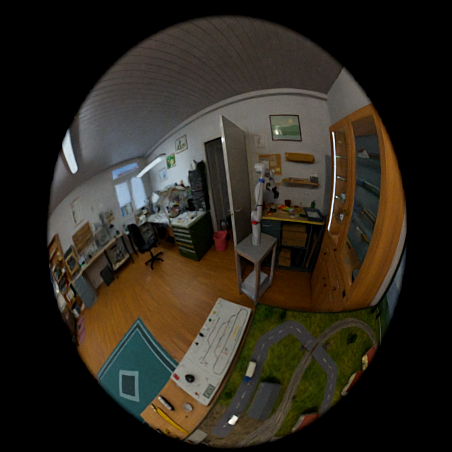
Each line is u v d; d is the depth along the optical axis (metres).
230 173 1.238
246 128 1.580
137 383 0.374
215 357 0.425
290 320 0.485
